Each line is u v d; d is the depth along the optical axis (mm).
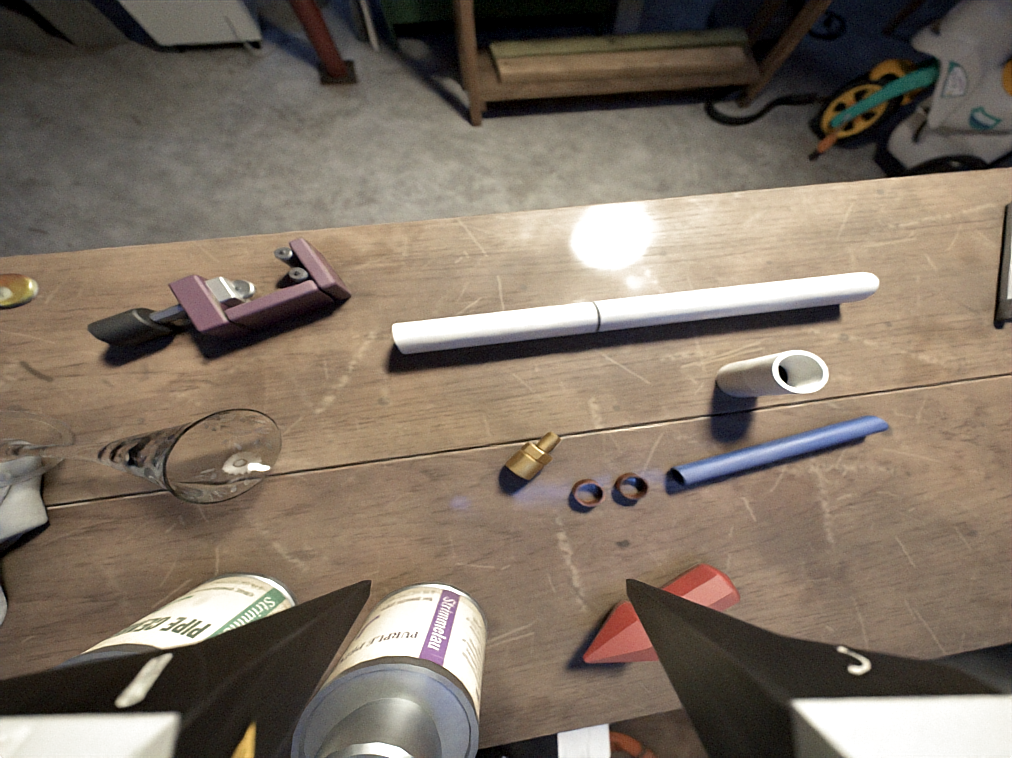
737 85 1269
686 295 200
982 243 245
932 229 245
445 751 124
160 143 1161
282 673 58
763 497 206
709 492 205
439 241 225
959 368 227
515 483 201
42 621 177
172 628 139
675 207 238
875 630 196
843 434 200
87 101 1175
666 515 202
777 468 210
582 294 223
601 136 1252
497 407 208
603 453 206
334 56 1162
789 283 205
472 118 1193
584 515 199
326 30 1093
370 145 1199
